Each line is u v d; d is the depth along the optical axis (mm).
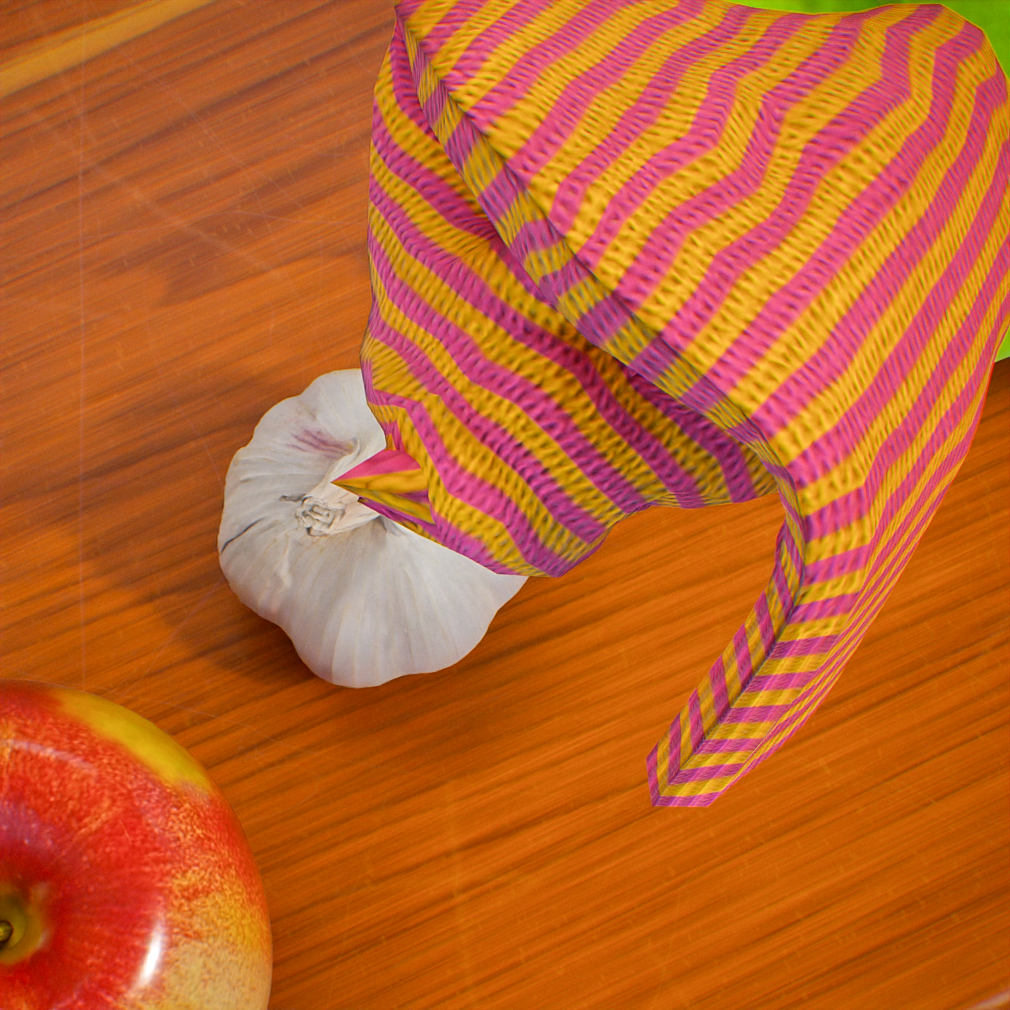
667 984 468
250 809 477
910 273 293
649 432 304
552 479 305
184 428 498
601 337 282
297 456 454
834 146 293
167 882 409
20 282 506
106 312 504
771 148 293
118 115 516
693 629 486
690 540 490
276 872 474
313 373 500
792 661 295
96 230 509
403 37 311
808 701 318
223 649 486
